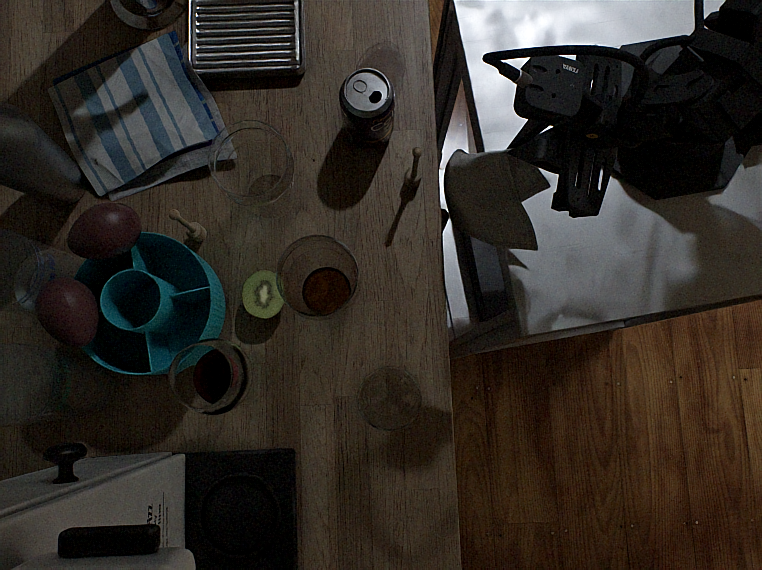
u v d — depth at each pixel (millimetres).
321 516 792
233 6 883
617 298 793
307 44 880
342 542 787
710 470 1692
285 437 805
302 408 810
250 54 850
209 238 841
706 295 793
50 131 862
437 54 1033
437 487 797
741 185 813
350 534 789
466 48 839
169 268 805
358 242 840
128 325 746
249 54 850
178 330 794
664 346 1738
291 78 873
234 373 625
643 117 530
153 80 869
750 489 1685
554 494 1684
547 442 1703
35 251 677
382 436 805
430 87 871
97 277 777
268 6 860
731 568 1657
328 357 819
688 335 1742
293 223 844
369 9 887
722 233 804
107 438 805
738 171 816
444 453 802
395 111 866
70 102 864
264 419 808
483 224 818
